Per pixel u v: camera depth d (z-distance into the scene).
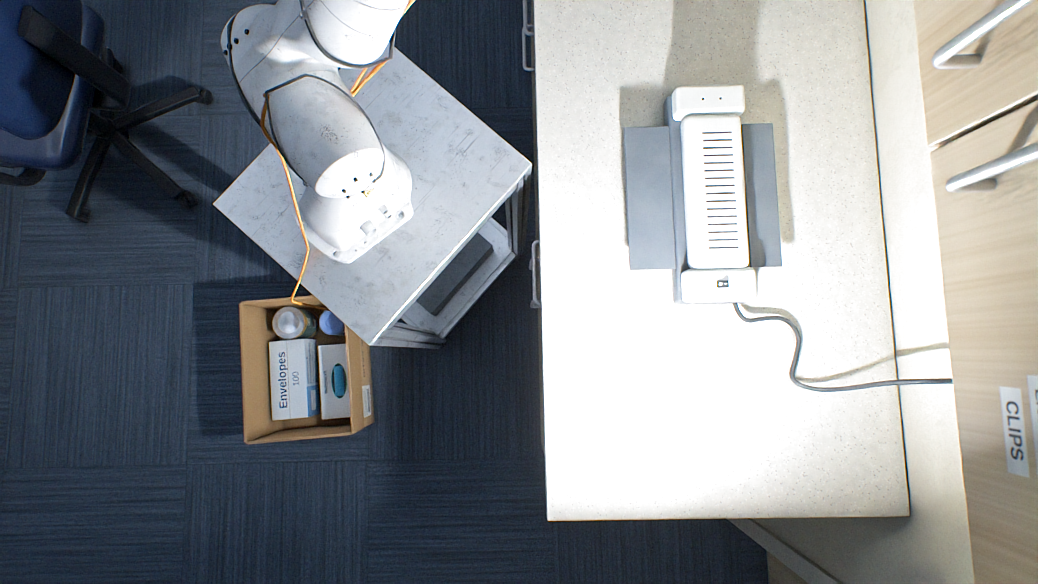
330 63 0.594
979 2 0.415
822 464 0.987
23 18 1.214
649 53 1.070
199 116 2.024
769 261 0.985
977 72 0.417
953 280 0.443
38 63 1.283
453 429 1.896
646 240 0.992
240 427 1.908
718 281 0.942
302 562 1.859
